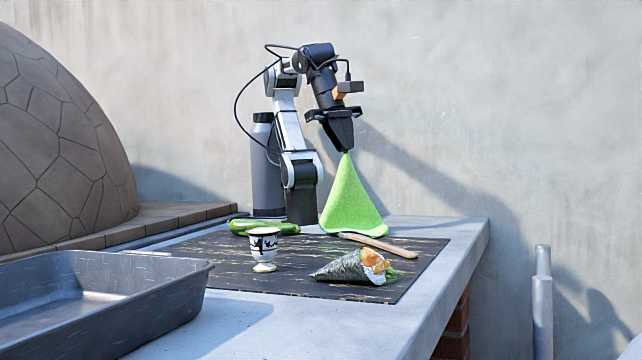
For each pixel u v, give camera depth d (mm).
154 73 1688
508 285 1319
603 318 1241
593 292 1244
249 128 1569
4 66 1056
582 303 1255
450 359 1242
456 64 1321
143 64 1702
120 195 1253
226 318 639
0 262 893
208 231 1265
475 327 1361
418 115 1370
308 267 862
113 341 512
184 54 1637
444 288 733
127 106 1742
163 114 1688
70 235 1055
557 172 1253
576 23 1211
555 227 1265
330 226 1137
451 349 1234
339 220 1144
